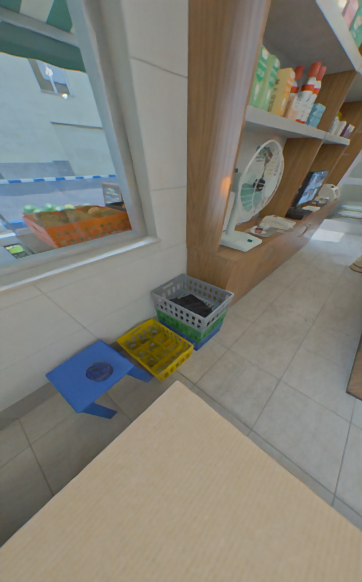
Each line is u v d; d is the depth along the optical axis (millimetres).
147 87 463
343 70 788
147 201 707
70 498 434
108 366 761
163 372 956
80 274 666
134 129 527
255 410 996
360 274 2186
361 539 397
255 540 393
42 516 412
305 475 796
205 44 444
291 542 391
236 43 413
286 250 1763
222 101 498
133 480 462
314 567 368
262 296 1808
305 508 430
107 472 471
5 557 370
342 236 3236
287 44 615
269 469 482
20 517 691
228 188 652
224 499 439
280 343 1357
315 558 376
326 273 2190
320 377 1152
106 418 954
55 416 957
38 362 793
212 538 395
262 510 426
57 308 689
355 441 895
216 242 866
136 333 1219
